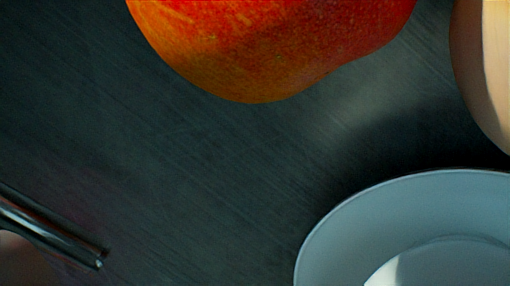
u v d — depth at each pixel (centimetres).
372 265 33.4
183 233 34.7
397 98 29.7
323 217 30.7
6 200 31.7
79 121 31.9
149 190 33.6
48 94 31.4
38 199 34.5
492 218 31.3
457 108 29.6
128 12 29.0
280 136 31.2
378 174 31.7
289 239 34.2
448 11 27.5
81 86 31.0
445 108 29.7
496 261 28.3
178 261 35.7
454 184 30.0
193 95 30.6
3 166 33.7
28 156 33.3
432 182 29.9
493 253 28.8
